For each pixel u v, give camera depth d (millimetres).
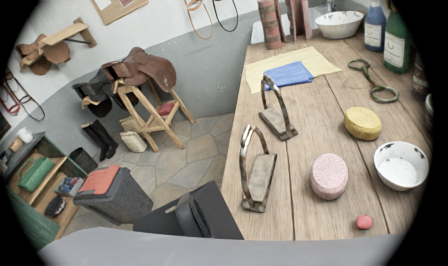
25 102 1714
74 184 1858
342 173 312
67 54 1876
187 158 1846
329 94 532
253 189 372
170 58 1860
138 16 1625
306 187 357
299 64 696
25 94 1796
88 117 2543
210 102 2134
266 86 661
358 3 823
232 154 489
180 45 1750
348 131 410
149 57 1708
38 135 1552
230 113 2170
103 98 1790
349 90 515
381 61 561
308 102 538
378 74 520
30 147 1442
